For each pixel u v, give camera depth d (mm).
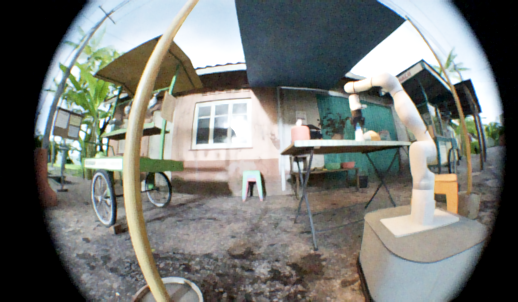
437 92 1343
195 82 1493
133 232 144
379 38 922
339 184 2608
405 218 323
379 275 217
